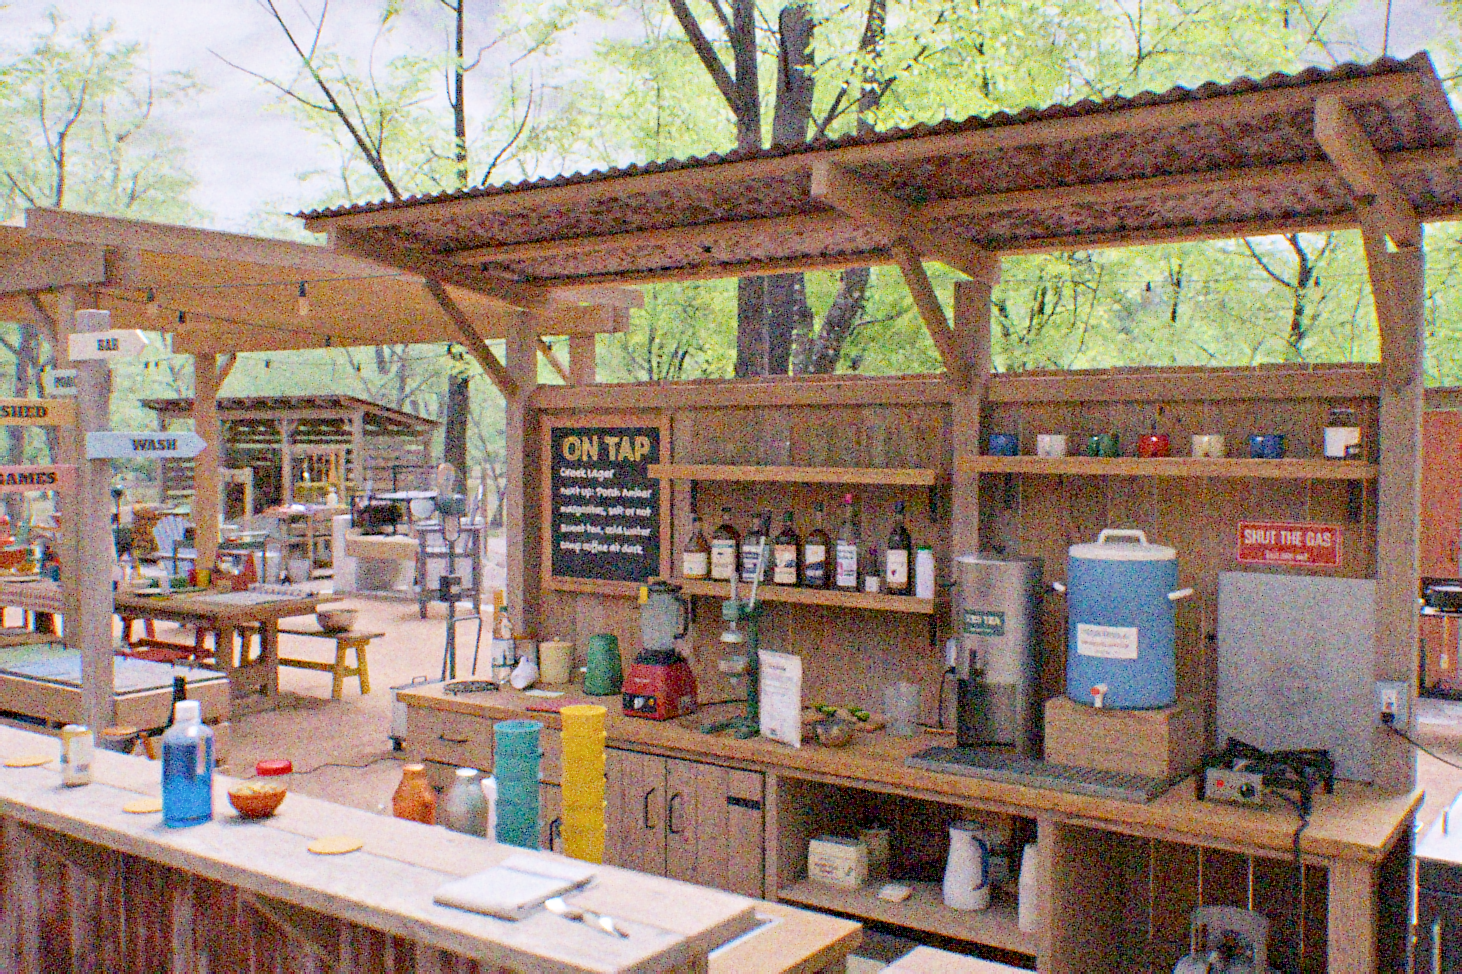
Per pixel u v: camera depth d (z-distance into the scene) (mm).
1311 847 3180
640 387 5027
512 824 2626
